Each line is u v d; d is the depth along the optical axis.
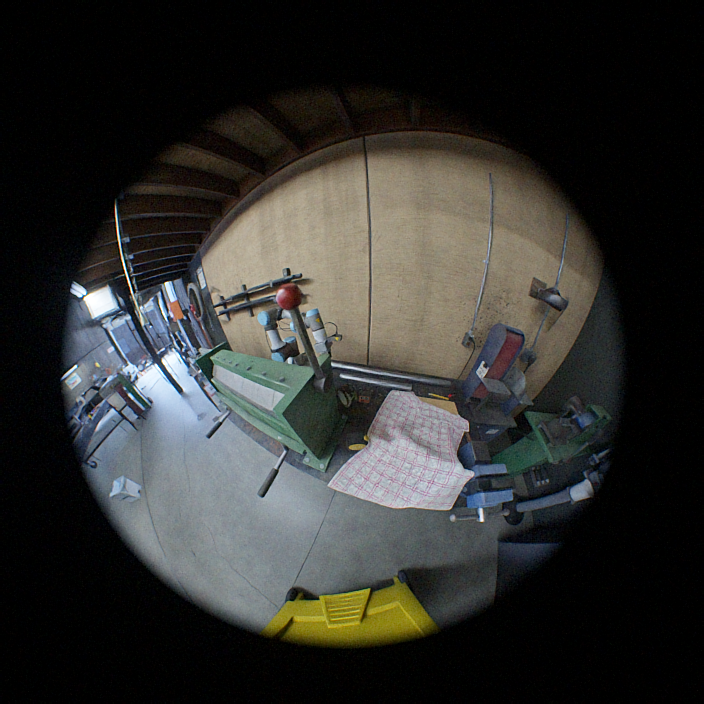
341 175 0.347
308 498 0.766
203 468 0.766
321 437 0.366
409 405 0.552
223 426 1.292
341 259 0.745
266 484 0.275
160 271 0.710
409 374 0.746
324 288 0.915
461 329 0.718
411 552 0.333
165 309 3.294
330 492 0.818
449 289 0.615
